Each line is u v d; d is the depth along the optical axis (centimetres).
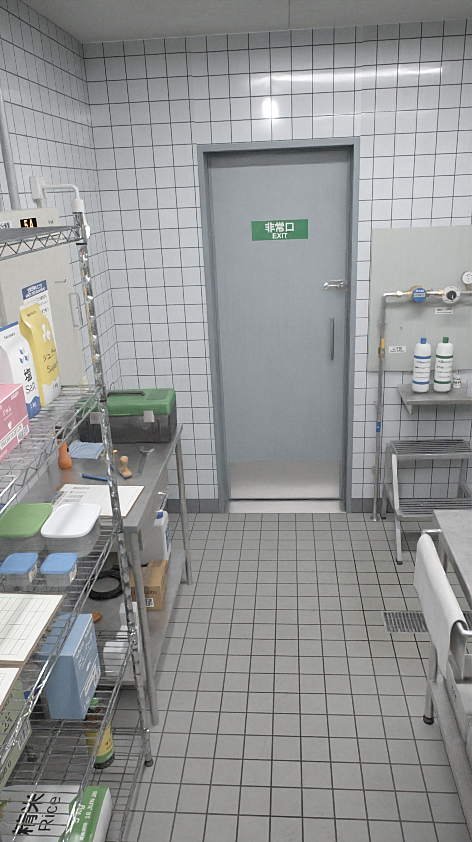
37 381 145.2
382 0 239.3
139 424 254.5
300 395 357.4
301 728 221.5
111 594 265.2
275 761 209.2
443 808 191.1
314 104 288.6
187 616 282.3
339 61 281.6
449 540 178.7
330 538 339.3
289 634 268.1
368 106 287.3
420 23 274.1
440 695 207.6
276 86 287.0
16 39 216.7
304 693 236.7
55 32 253.4
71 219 269.1
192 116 294.0
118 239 317.1
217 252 331.6
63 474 232.0
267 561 321.0
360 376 334.3
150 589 252.6
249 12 247.7
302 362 350.2
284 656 255.7
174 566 285.4
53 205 248.7
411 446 329.1
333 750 212.3
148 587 252.3
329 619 276.3
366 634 266.1
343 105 287.9
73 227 140.9
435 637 164.9
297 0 234.4
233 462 375.7
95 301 300.8
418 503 321.4
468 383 330.4
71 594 262.9
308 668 248.8
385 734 217.6
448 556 176.7
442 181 296.6
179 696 237.8
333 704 231.1
